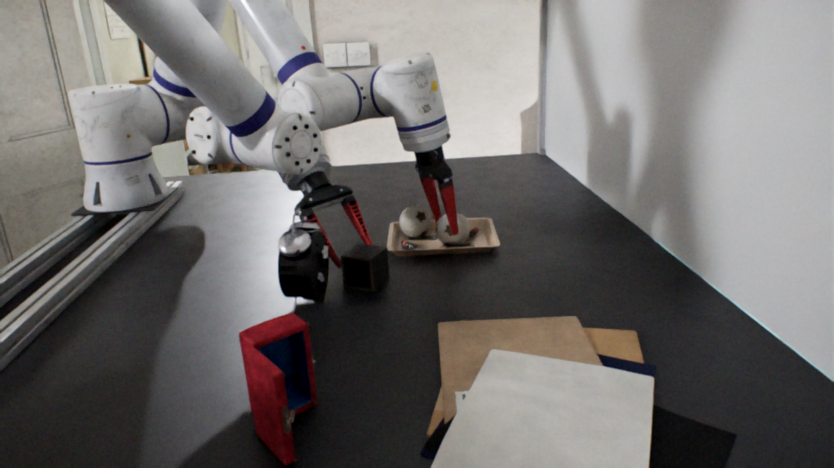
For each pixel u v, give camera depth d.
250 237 1.373
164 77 1.498
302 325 0.719
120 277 1.189
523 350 0.849
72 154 2.226
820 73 0.745
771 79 0.839
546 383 0.769
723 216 0.982
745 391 0.748
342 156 2.482
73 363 0.889
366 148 2.479
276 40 1.091
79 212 1.465
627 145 1.341
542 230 1.324
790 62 0.798
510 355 0.838
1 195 2.002
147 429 0.735
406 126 1.132
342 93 1.097
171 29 0.805
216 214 1.551
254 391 0.678
